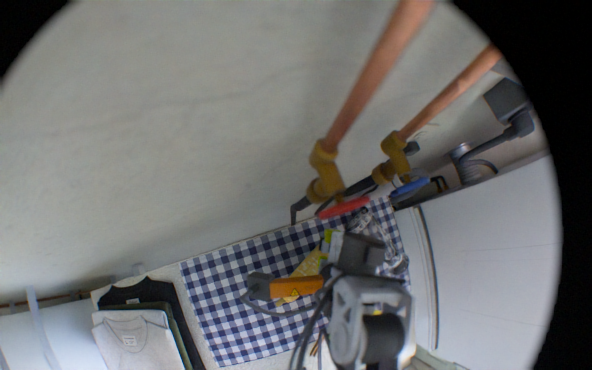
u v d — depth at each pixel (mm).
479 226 227
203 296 406
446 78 71
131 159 124
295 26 53
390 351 121
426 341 464
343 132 127
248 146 177
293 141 192
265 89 104
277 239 418
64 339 308
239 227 668
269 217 665
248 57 73
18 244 98
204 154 165
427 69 70
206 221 425
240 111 122
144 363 323
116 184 145
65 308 421
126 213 215
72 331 364
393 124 184
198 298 406
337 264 221
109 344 326
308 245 417
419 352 1104
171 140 126
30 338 170
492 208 175
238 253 415
